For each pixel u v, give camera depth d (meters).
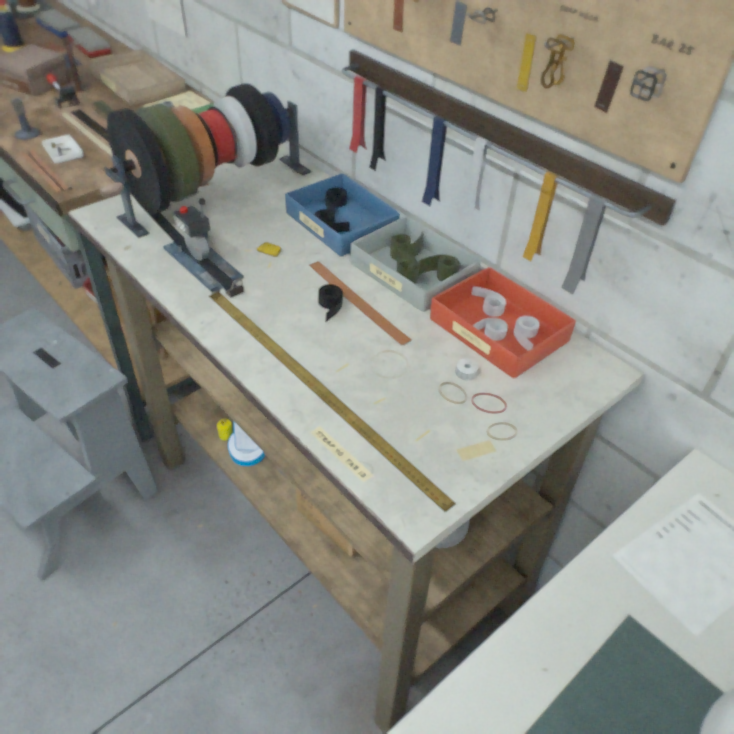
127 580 1.875
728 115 0.937
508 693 0.910
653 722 0.888
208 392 1.672
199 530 1.989
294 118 1.619
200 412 2.020
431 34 1.242
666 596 1.013
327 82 1.550
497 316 1.323
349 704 1.665
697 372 1.151
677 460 1.265
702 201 1.015
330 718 1.641
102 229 1.498
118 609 1.817
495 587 1.654
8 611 1.807
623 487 1.404
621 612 0.995
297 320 1.304
